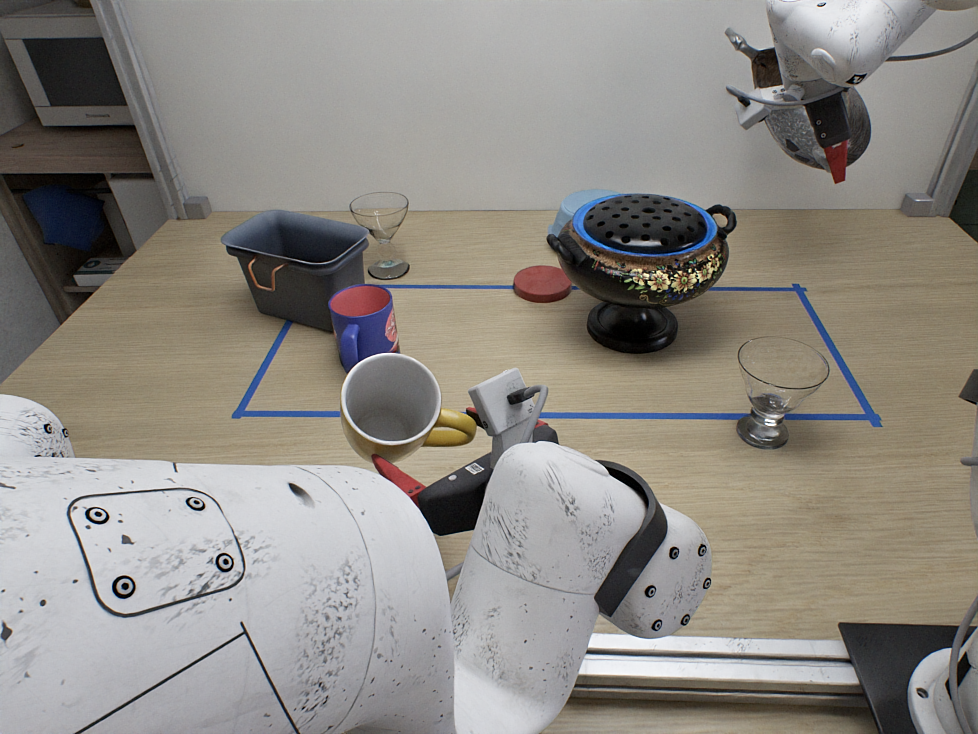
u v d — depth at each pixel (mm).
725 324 1042
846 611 647
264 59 1233
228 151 1345
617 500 326
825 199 1349
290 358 1000
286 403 917
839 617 642
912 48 1171
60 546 124
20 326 1749
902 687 541
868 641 573
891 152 1285
